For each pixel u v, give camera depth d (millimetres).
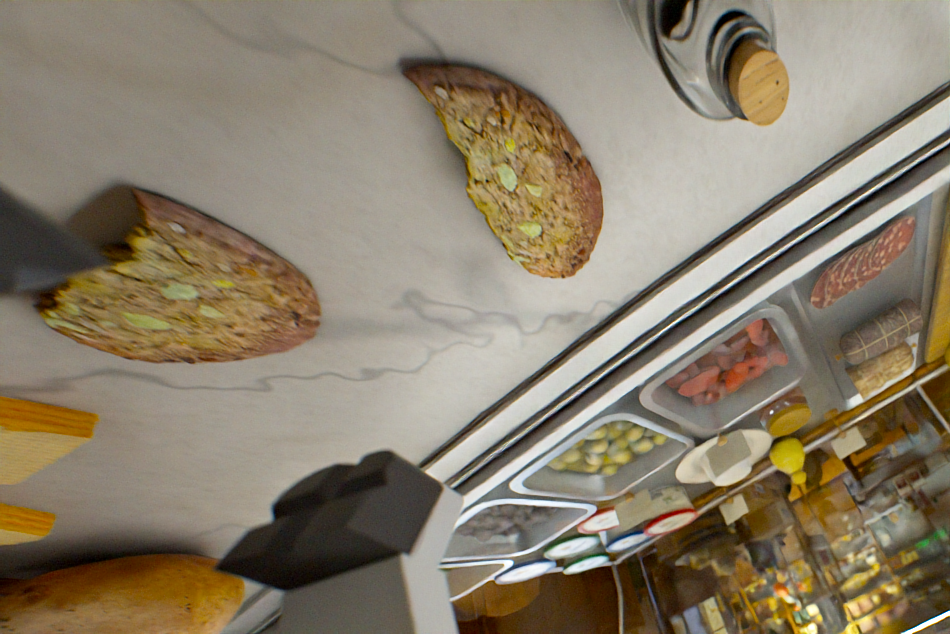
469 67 114
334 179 121
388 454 52
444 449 258
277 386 169
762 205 211
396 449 239
